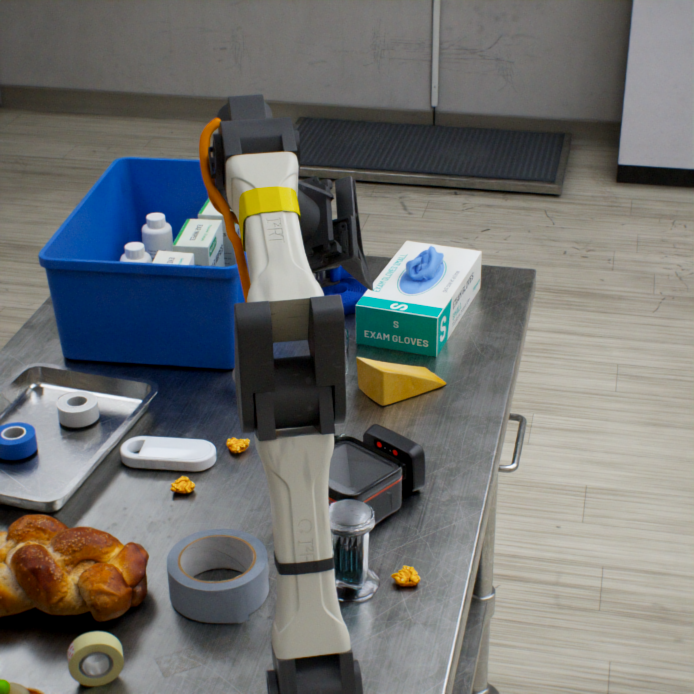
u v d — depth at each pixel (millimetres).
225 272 1834
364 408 1836
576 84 5174
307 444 1158
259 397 1145
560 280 4219
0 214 4722
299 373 1155
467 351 1973
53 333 2035
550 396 3604
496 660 2707
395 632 1436
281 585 1172
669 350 3818
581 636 2768
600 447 3385
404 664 1393
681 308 4044
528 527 3095
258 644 1422
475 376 1909
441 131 5257
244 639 1429
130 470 1710
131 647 1420
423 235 4529
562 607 2848
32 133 5445
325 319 1121
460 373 1917
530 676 2666
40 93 5668
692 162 4746
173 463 1700
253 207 1195
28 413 1832
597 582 2919
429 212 4699
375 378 1827
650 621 2806
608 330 3926
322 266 1403
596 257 4364
